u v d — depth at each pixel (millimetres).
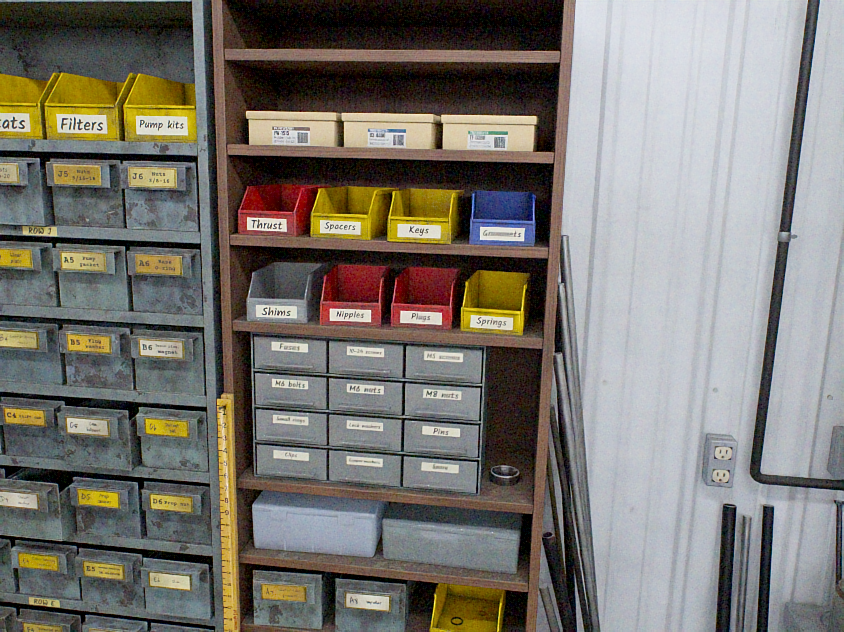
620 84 1477
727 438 1556
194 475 1464
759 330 1535
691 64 1450
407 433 1394
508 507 1374
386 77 1492
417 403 1379
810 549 1613
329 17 1409
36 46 1605
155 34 1563
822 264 1490
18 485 1474
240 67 1353
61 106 1358
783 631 1652
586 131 1505
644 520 1654
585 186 1527
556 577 1428
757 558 1632
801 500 1587
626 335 1576
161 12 1387
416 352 1360
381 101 1524
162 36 1561
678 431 1602
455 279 1385
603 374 1600
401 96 1516
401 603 1455
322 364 1391
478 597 1607
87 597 1558
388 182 1556
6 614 1579
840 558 1550
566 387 1393
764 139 1459
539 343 1303
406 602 1480
